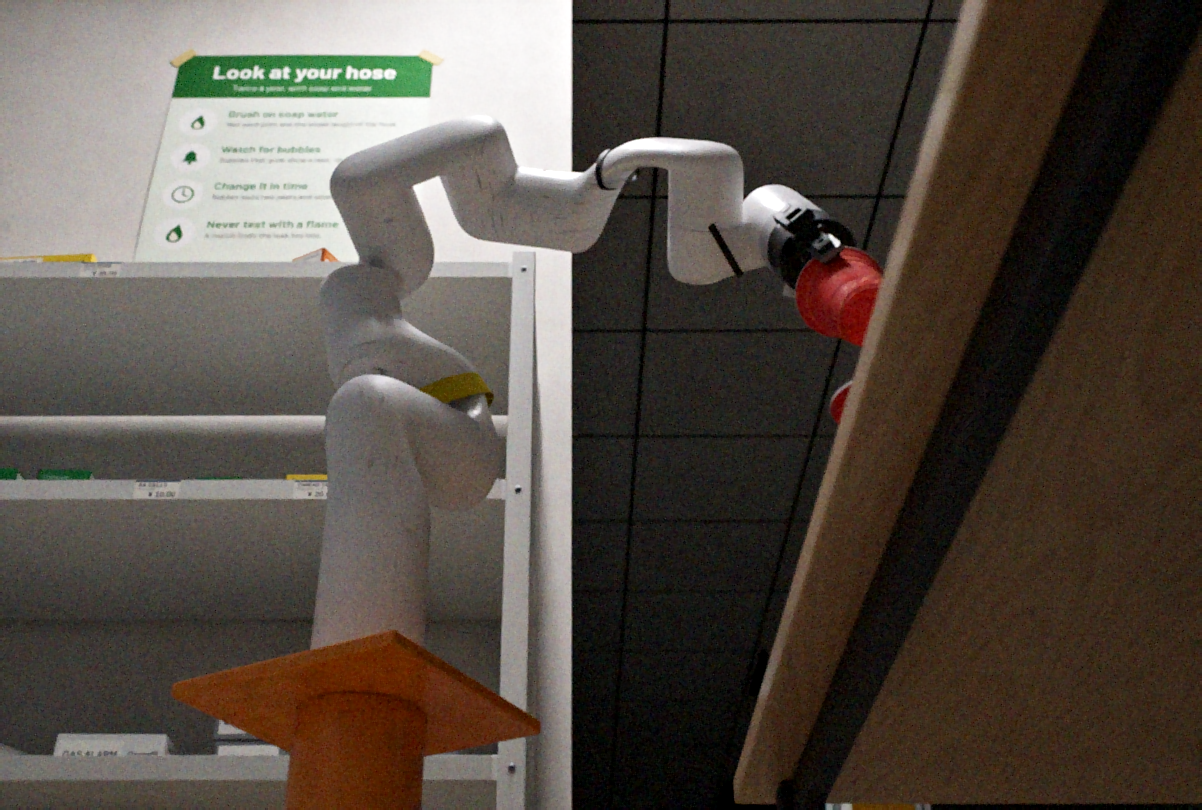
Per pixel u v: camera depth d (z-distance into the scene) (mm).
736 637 6029
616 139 3487
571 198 1418
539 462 2179
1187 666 1057
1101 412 762
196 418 2228
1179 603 964
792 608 987
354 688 1084
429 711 1125
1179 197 616
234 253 2422
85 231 2454
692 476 4878
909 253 649
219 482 1728
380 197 1422
